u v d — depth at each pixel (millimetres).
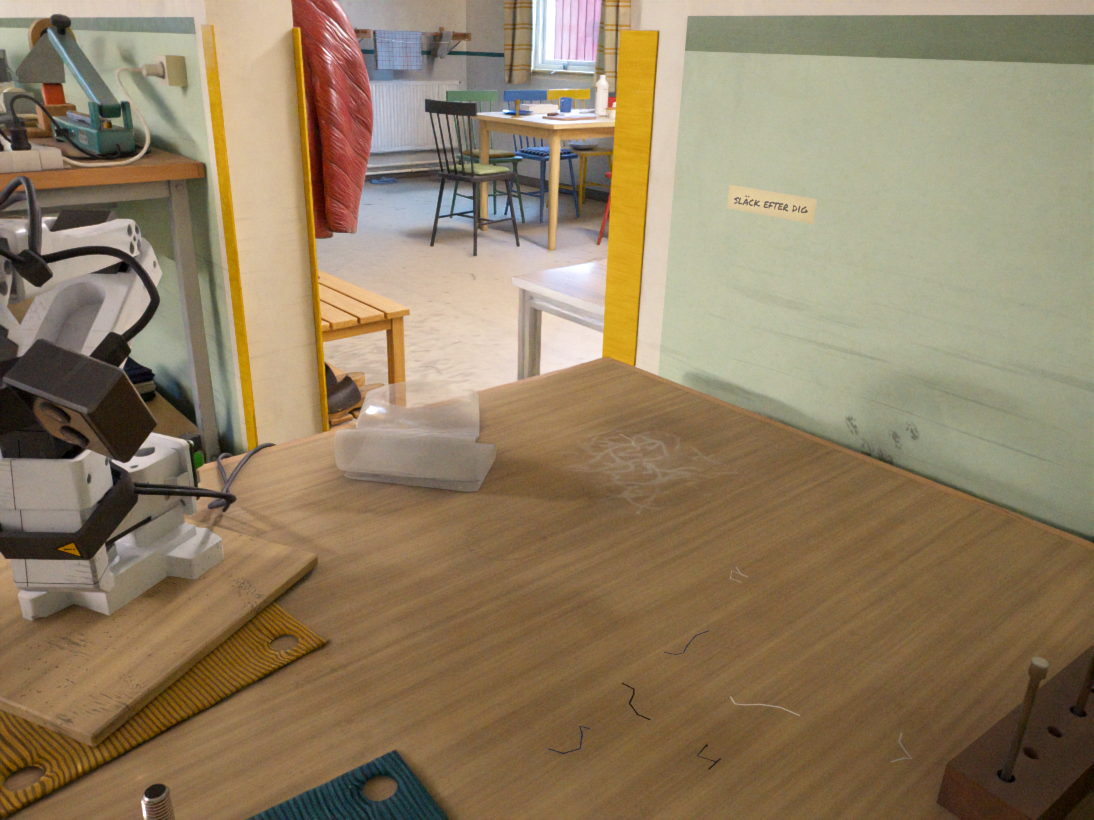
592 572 588
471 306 4249
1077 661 477
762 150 915
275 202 2135
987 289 772
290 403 2332
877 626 541
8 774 413
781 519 661
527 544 618
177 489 512
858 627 539
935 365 825
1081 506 754
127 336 375
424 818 396
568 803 409
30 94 2892
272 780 417
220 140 1994
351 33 2202
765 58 888
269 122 2065
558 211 6695
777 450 774
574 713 464
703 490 700
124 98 2450
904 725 462
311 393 2364
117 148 2108
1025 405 770
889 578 591
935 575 595
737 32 905
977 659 514
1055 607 565
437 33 7416
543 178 6177
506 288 4575
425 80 7789
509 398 870
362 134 2286
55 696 449
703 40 939
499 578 578
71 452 471
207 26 1905
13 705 444
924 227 803
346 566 587
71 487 453
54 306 498
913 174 799
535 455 751
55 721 434
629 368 961
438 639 518
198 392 2295
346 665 494
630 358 1134
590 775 425
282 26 2016
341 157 2247
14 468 448
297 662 496
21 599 502
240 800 405
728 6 907
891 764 436
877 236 840
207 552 554
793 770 431
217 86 1938
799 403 952
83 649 484
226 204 2054
